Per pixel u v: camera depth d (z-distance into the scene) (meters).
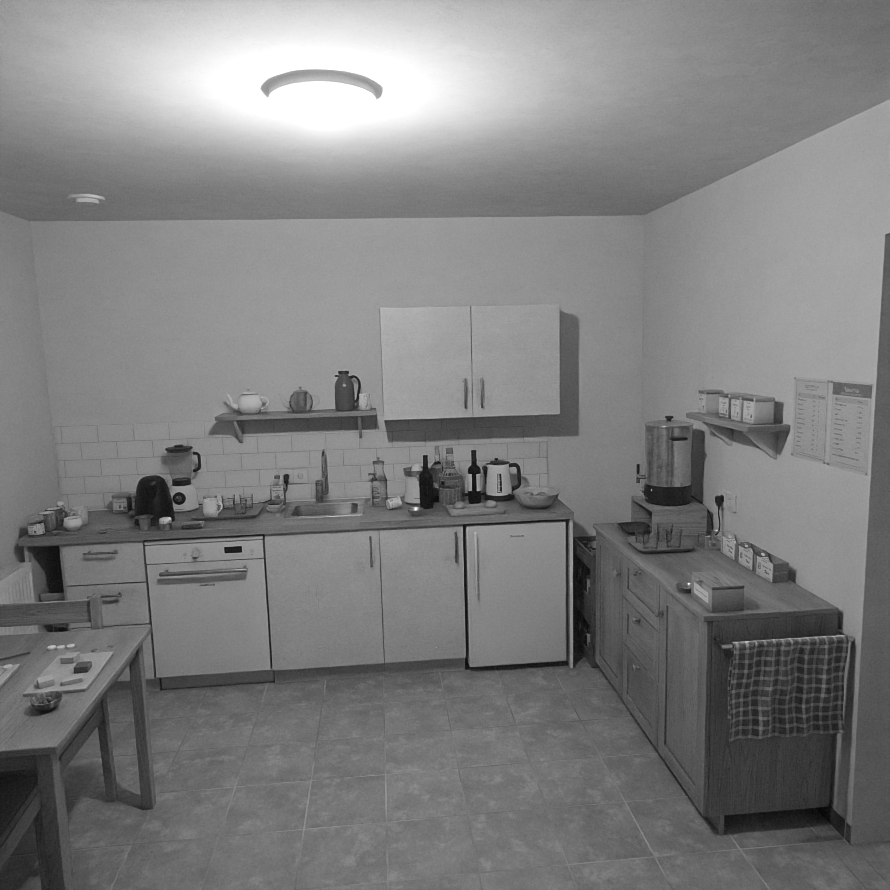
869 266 2.427
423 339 4.039
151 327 4.207
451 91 2.113
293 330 4.285
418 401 4.085
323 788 3.062
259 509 4.190
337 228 4.228
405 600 3.960
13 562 3.737
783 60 1.949
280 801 2.984
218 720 3.641
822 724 2.608
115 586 3.799
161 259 4.160
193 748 3.395
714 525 3.624
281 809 2.933
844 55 1.928
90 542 3.735
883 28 1.764
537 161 2.976
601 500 4.613
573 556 4.388
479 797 2.974
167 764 3.271
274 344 4.286
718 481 3.562
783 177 2.907
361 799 2.982
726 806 2.701
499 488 4.254
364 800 2.975
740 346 3.297
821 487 2.735
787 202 2.885
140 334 4.207
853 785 2.623
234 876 2.573
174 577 3.822
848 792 2.654
